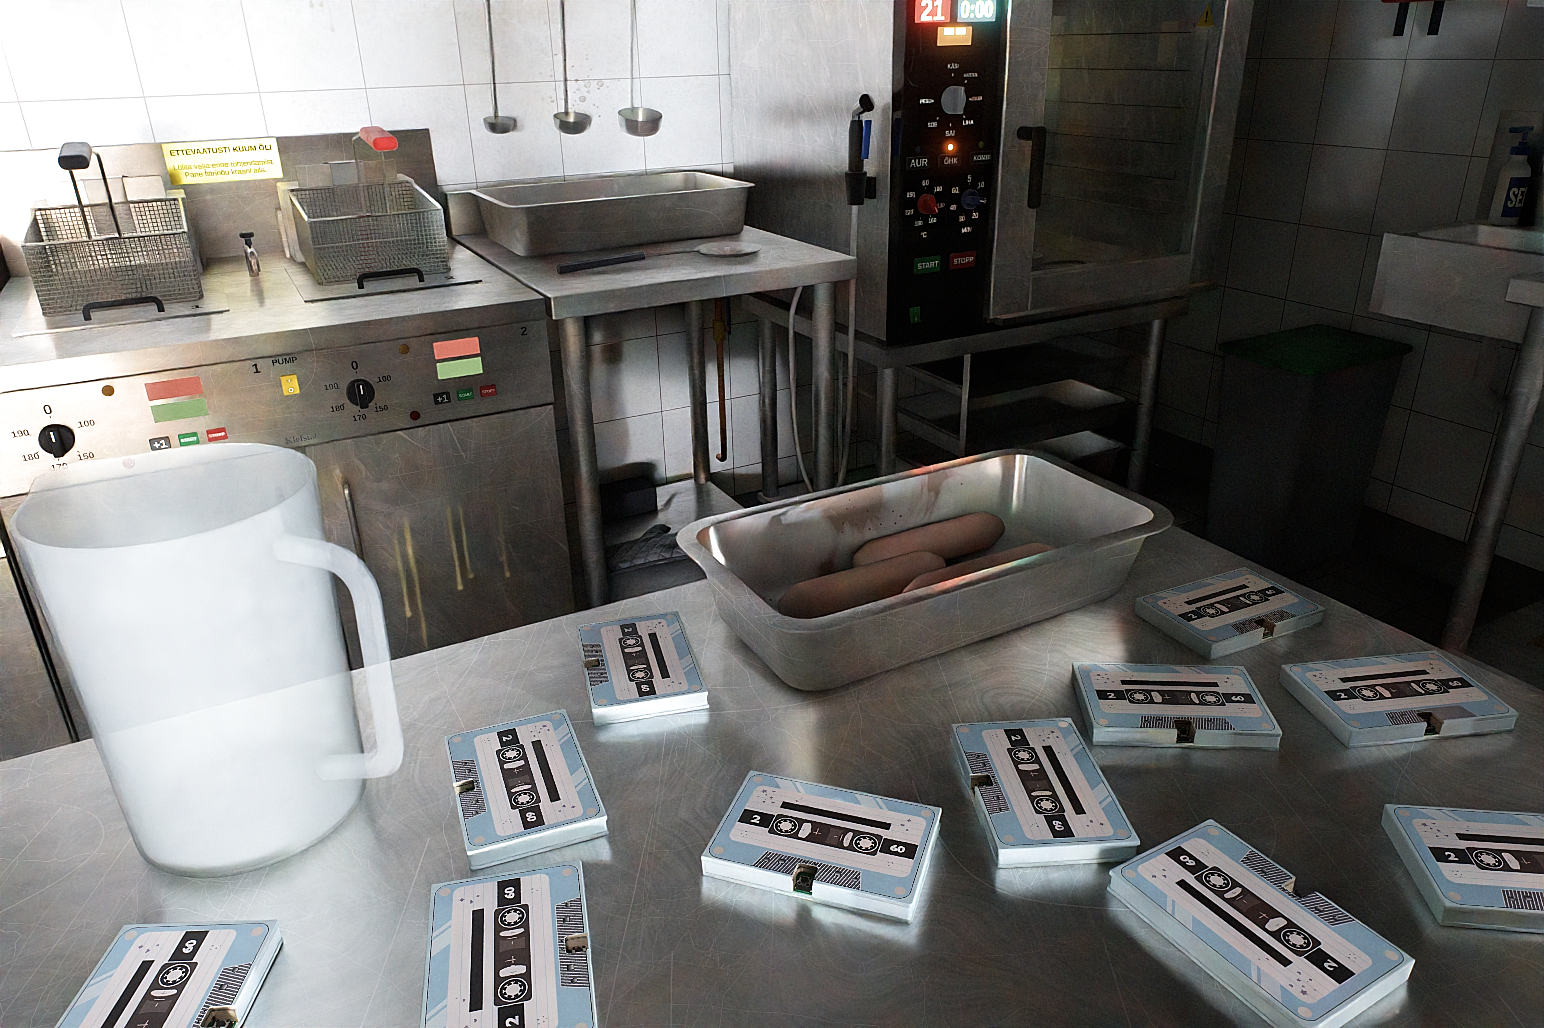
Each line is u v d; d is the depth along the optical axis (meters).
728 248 2.077
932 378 2.460
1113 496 0.774
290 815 0.564
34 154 1.916
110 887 0.518
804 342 2.866
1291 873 0.510
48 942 0.487
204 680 1.680
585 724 0.634
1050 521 0.831
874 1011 0.443
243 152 2.068
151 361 1.479
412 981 0.462
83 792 0.585
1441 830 0.517
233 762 0.607
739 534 0.748
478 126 2.284
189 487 1.569
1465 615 1.908
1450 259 2.141
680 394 2.744
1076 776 0.561
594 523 1.930
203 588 1.629
